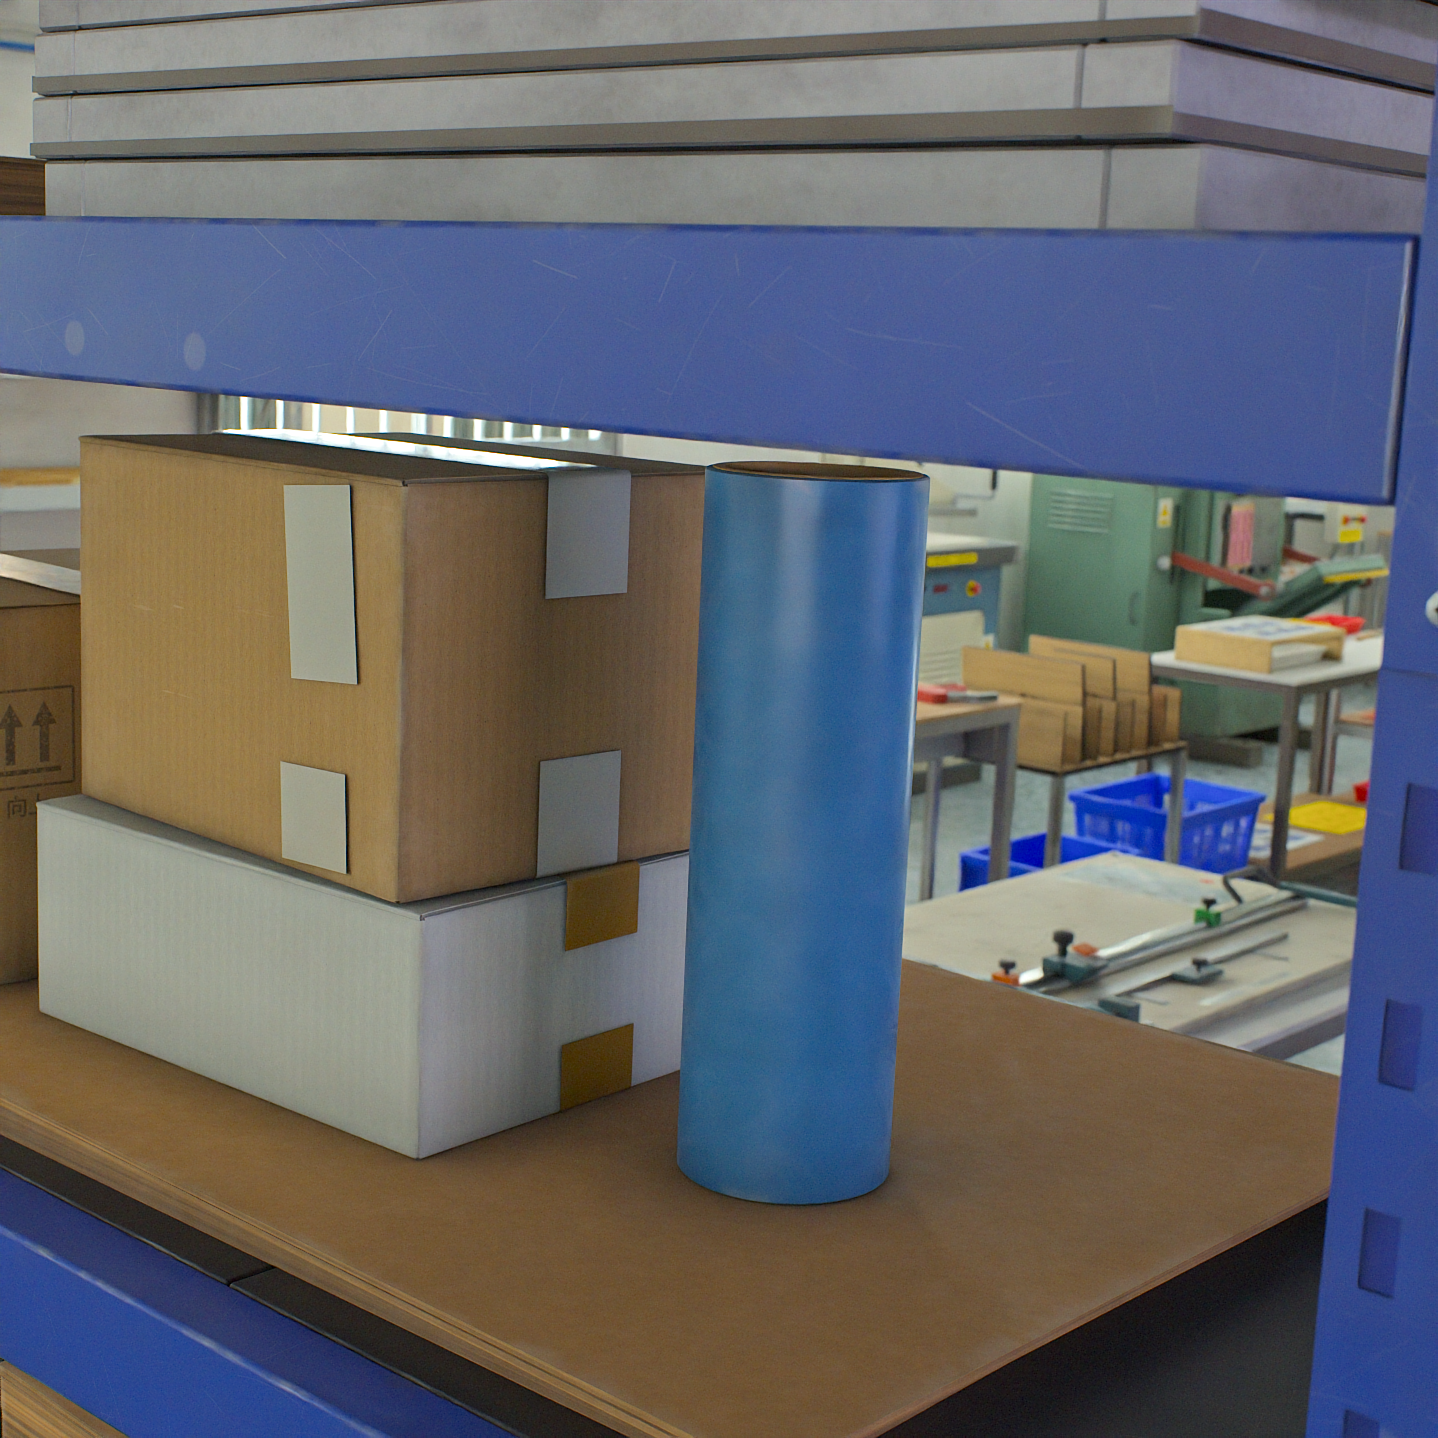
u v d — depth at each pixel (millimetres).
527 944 1007
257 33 865
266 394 772
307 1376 830
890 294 592
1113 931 3626
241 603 1022
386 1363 844
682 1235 911
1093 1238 925
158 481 1063
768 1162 942
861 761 916
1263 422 525
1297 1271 962
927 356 586
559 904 1019
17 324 869
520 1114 1020
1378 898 518
